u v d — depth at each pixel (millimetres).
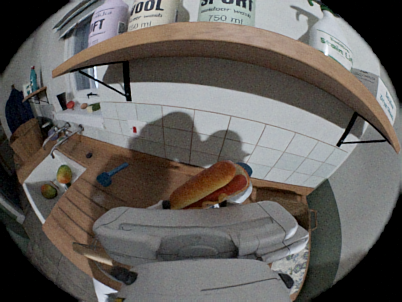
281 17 100
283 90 248
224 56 181
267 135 340
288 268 181
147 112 396
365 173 154
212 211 128
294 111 273
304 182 417
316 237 257
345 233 123
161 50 143
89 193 403
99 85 365
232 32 65
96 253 84
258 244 67
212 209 132
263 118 318
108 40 82
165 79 313
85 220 302
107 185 444
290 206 366
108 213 105
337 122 229
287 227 74
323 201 342
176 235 74
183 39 79
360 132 192
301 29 103
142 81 329
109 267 180
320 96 212
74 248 73
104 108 429
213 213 123
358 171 194
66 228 238
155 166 578
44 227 177
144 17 93
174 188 491
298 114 273
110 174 453
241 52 110
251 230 83
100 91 384
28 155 417
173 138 444
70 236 219
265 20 127
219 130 375
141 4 67
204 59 252
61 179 541
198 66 269
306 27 89
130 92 361
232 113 336
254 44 68
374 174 106
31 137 428
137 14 86
